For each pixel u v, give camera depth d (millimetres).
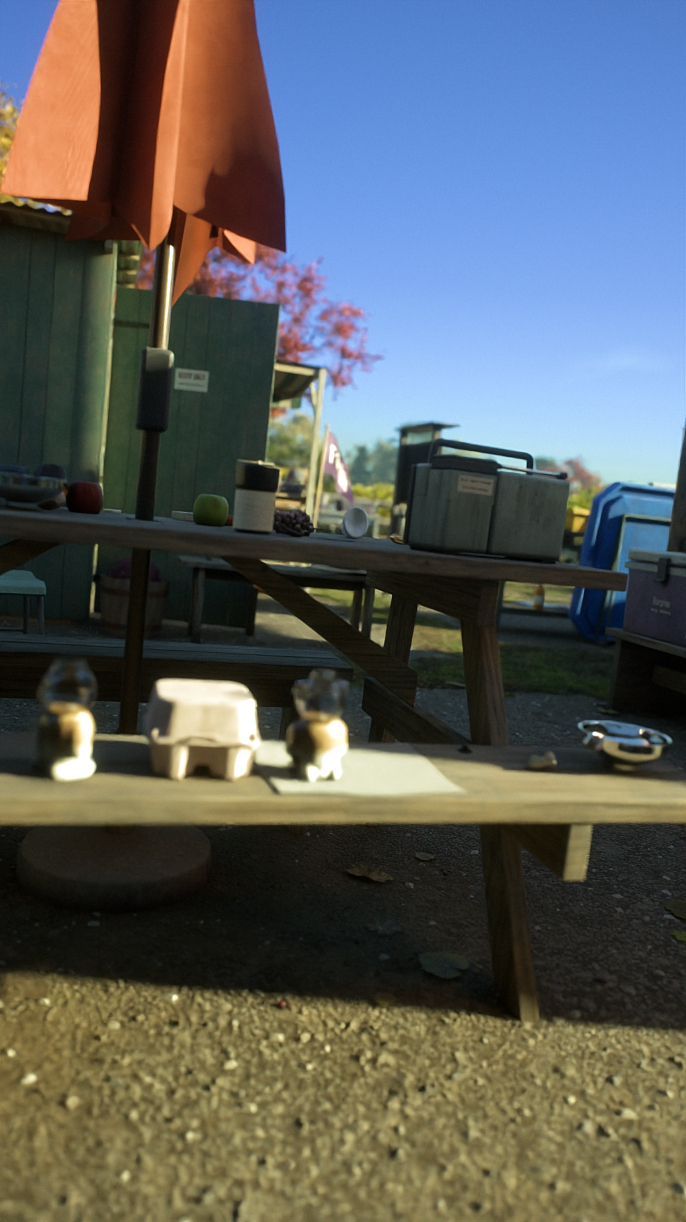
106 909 1605
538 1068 1281
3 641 1946
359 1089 1191
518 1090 1225
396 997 1430
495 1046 1324
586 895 1923
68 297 4608
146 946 1506
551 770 1363
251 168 1546
